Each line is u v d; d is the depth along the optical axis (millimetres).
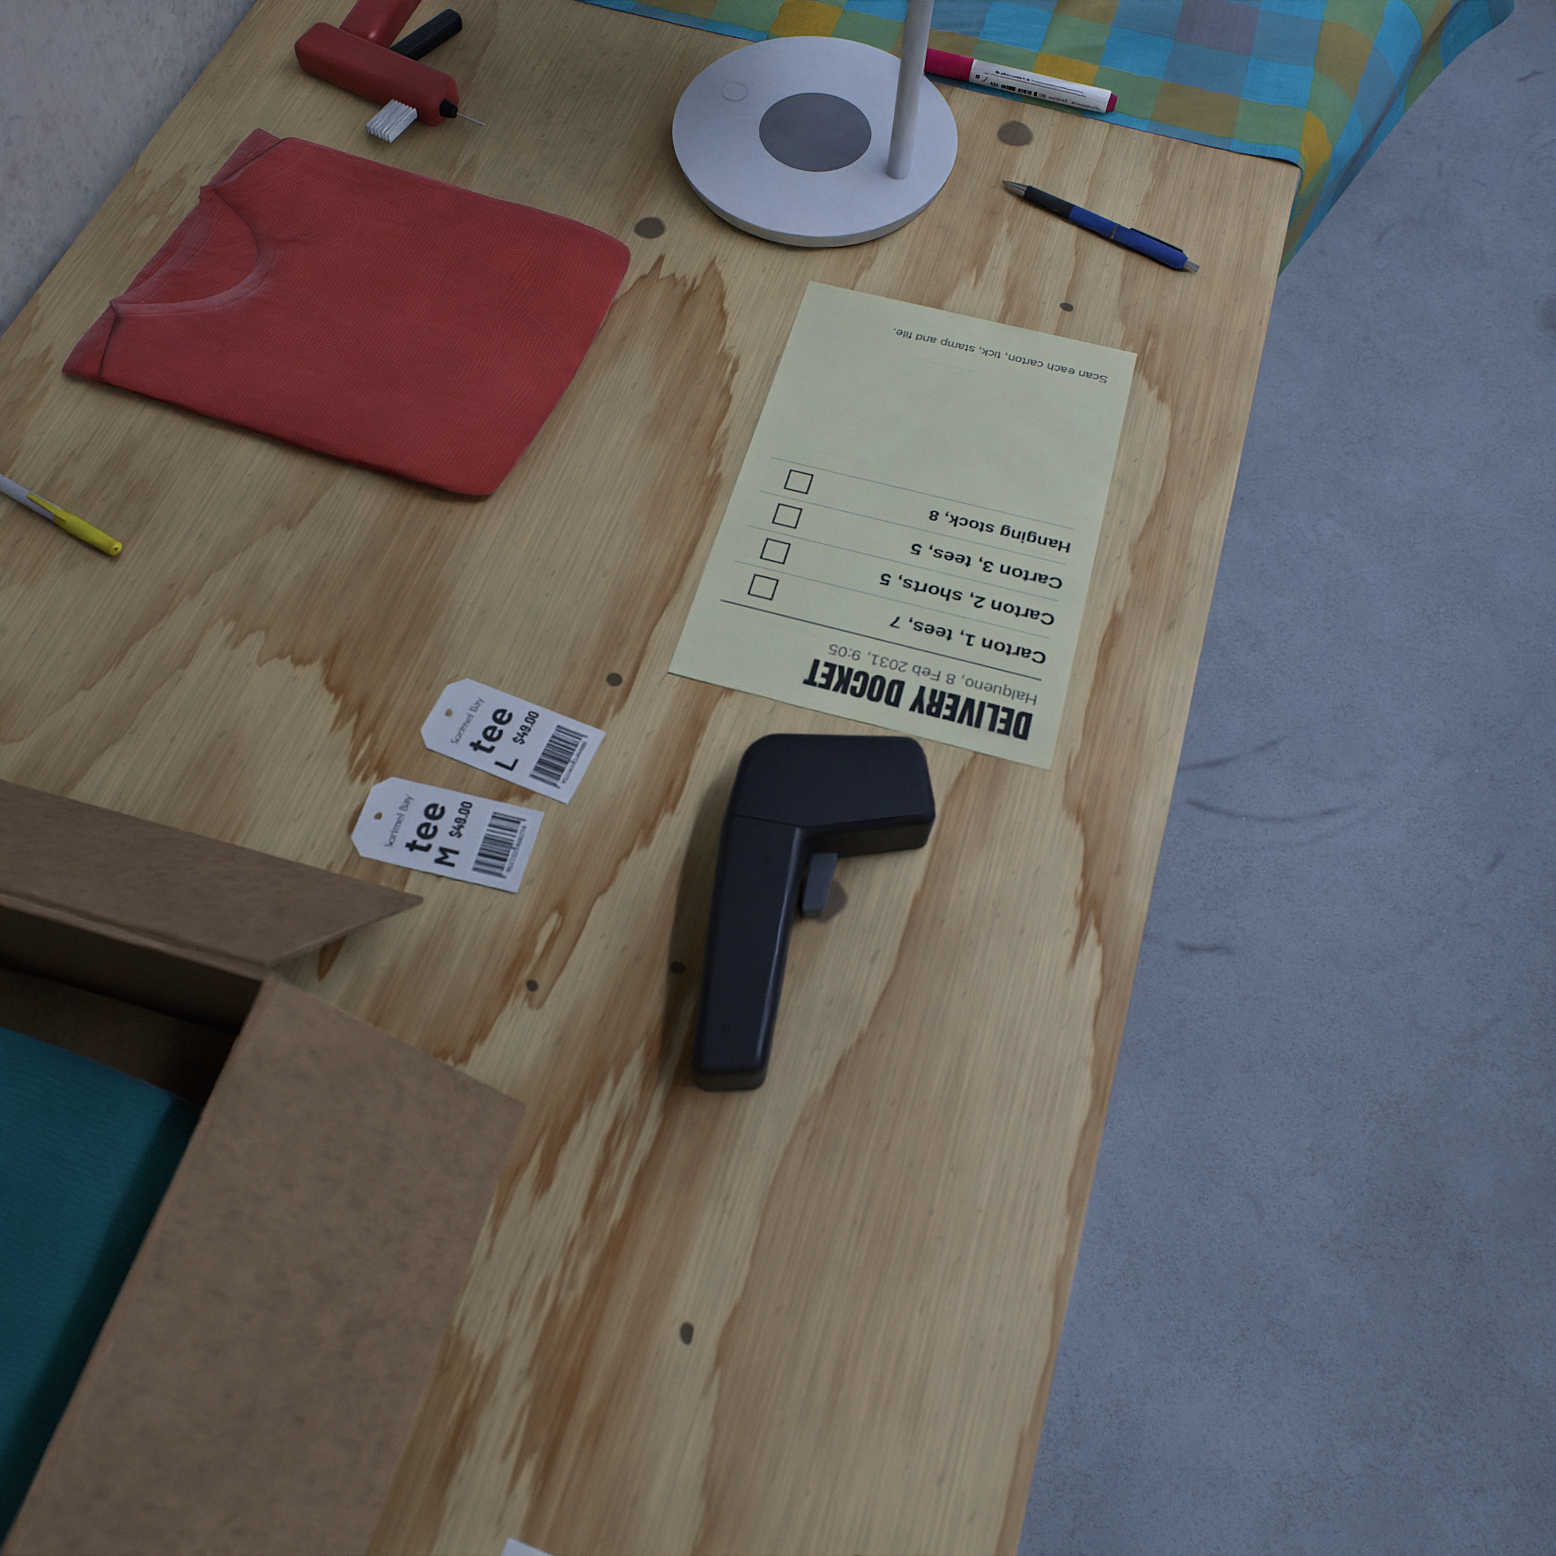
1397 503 1882
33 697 693
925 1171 598
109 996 615
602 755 685
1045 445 777
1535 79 2282
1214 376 804
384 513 748
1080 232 854
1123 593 735
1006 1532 537
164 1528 430
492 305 804
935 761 687
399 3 909
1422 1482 1347
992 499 759
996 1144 603
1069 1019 629
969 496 760
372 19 897
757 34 930
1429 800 1680
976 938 646
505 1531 533
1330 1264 1436
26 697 693
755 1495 541
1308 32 942
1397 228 2119
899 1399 557
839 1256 581
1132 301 829
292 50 915
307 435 753
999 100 907
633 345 805
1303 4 956
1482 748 1714
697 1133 603
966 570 738
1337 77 931
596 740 687
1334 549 1845
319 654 707
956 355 806
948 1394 558
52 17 779
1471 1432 1368
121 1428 418
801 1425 552
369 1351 502
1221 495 765
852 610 725
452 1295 538
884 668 709
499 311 802
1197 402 795
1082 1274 1426
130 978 547
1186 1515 1330
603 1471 543
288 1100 470
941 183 849
